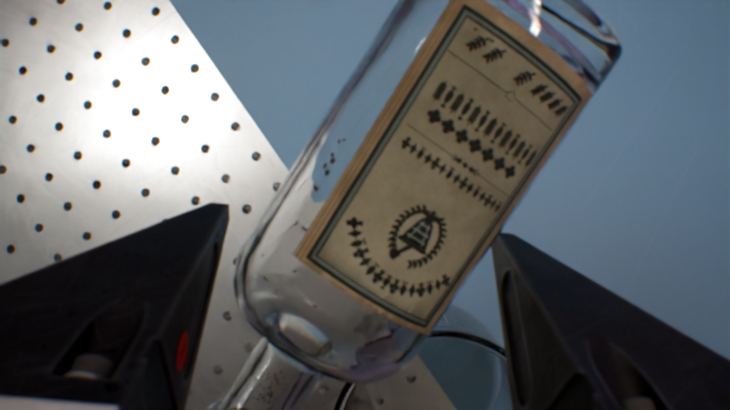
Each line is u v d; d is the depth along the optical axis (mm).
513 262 117
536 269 114
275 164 358
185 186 362
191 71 367
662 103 339
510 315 117
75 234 366
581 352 88
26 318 78
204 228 111
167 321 82
